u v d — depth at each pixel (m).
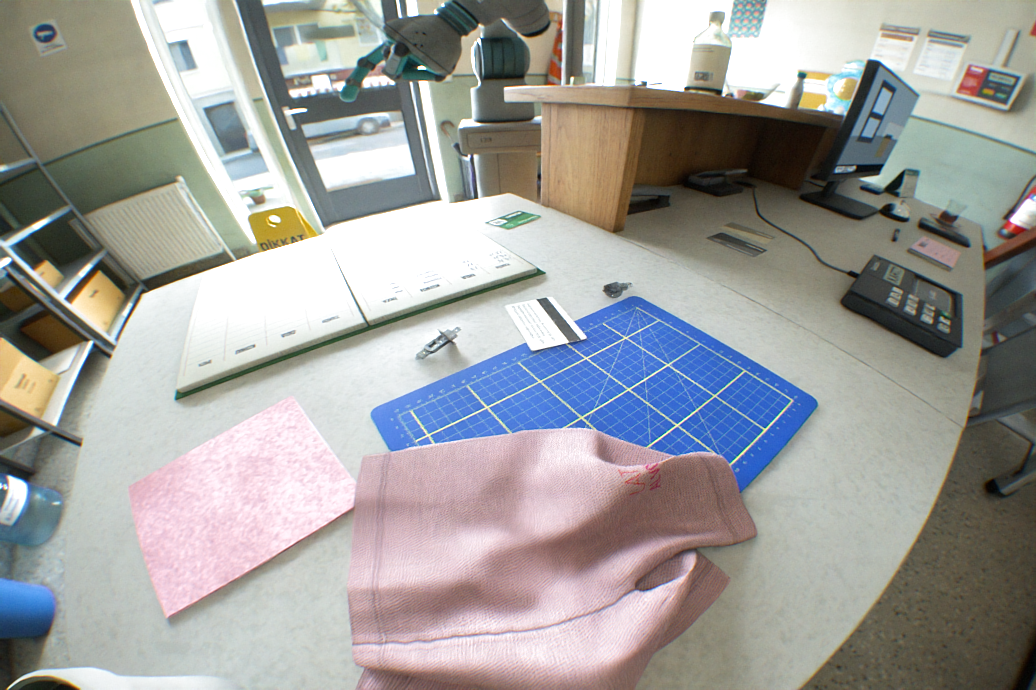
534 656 0.104
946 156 1.101
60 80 0.737
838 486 0.180
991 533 0.503
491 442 0.224
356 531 0.174
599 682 0.089
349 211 2.415
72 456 0.800
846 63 0.718
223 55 1.189
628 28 2.042
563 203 0.553
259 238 1.171
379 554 0.162
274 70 1.435
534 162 0.828
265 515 0.176
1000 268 1.107
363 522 0.178
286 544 0.162
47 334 0.998
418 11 1.420
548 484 0.192
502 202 0.623
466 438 0.229
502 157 0.774
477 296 0.371
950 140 1.038
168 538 0.152
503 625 0.125
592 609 0.129
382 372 0.284
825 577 0.133
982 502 0.589
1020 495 0.557
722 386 0.257
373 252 0.446
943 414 0.212
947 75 0.848
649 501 0.176
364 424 0.241
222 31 1.081
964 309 0.335
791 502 0.177
